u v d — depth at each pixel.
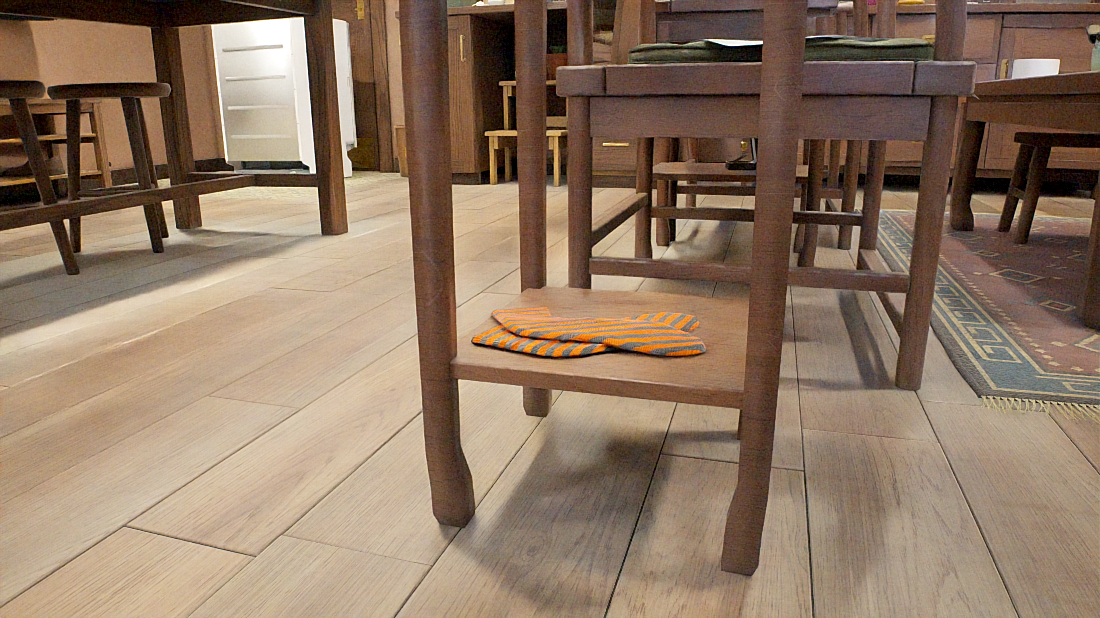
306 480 0.744
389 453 0.803
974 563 0.589
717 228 2.204
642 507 0.692
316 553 0.620
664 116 0.965
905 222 2.258
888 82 0.861
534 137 0.806
